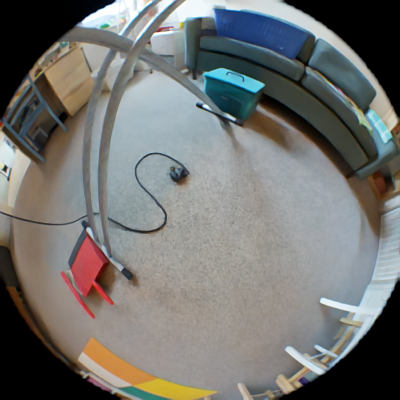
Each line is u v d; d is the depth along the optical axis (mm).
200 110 668
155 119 641
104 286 390
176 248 459
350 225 489
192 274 432
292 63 304
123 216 484
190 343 331
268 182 545
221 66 572
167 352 302
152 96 722
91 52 403
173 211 497
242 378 200
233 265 445
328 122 440
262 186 538
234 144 597
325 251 450
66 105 563
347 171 618
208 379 215
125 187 520
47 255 381
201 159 565
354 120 263
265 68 443
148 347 305
